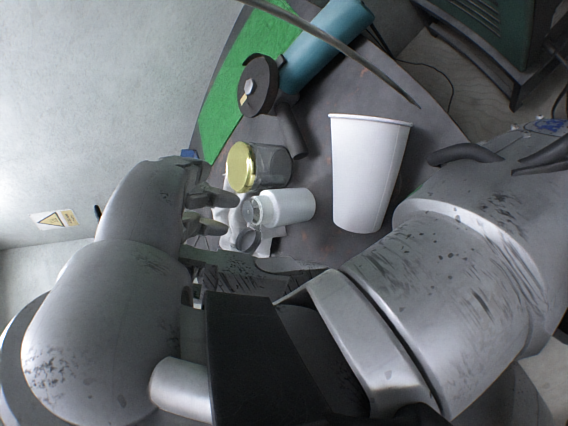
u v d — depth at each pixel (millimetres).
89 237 1124
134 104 611
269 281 100
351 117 179
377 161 188
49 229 845
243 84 333
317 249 353
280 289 104
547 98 378
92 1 263
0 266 637
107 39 378
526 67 271
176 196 98
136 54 467
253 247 295
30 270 783
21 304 654
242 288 98
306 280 123
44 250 897
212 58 604
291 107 363
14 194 536
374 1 555
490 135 610
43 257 876
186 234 206
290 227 401
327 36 95
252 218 291
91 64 408
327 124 308
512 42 239
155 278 52
